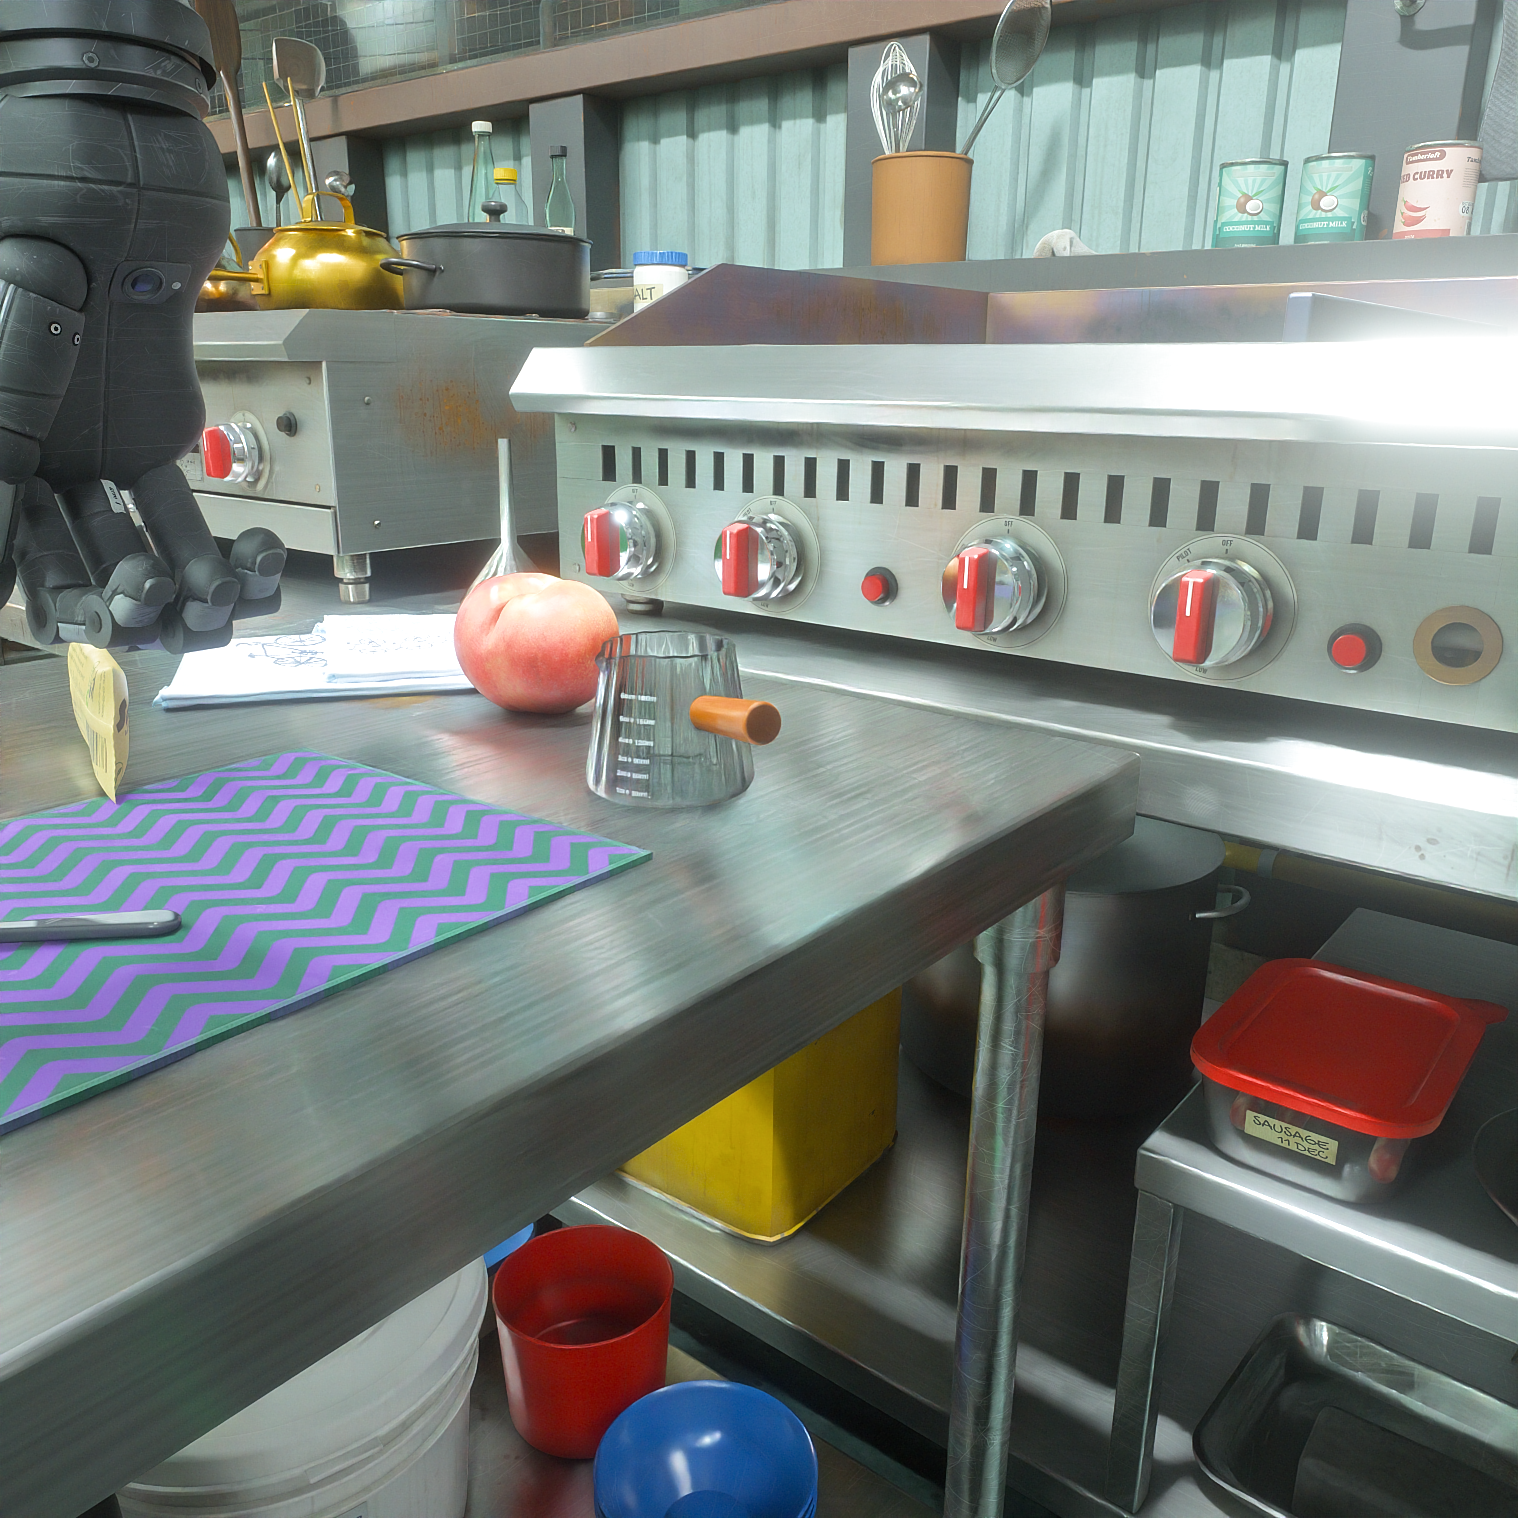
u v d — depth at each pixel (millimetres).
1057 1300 1071
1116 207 1767
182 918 457
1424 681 658
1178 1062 1350
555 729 715
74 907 465
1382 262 1334
